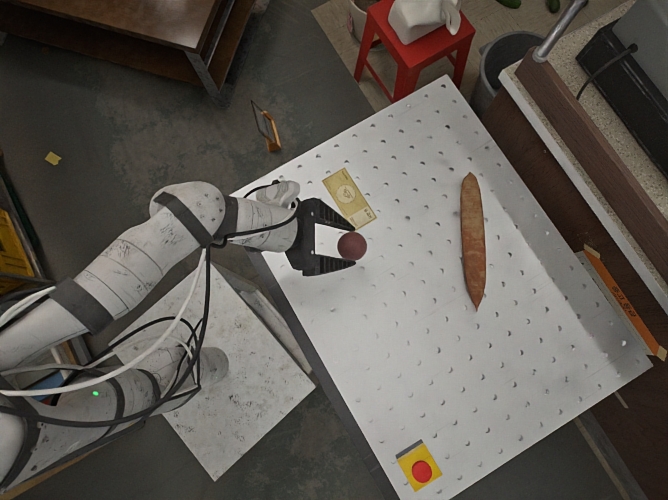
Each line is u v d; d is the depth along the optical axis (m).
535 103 0.974
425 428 0.972
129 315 1.819
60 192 1.926
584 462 1.681
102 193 1.922
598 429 1.583
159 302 1.137
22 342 0.440
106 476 1.702
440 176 1.082
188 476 1.697
